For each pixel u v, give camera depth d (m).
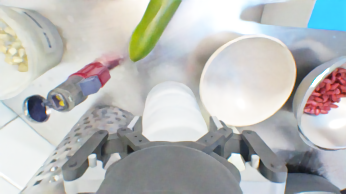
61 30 0.254
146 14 0.222
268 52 0.247
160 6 0.216
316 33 0.274
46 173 0.175
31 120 0.164
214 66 0.266
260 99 0.279
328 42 0.281
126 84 0.292
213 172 0.070
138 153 0.080
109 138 0.158
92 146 0.134
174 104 0.312
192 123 0.330
